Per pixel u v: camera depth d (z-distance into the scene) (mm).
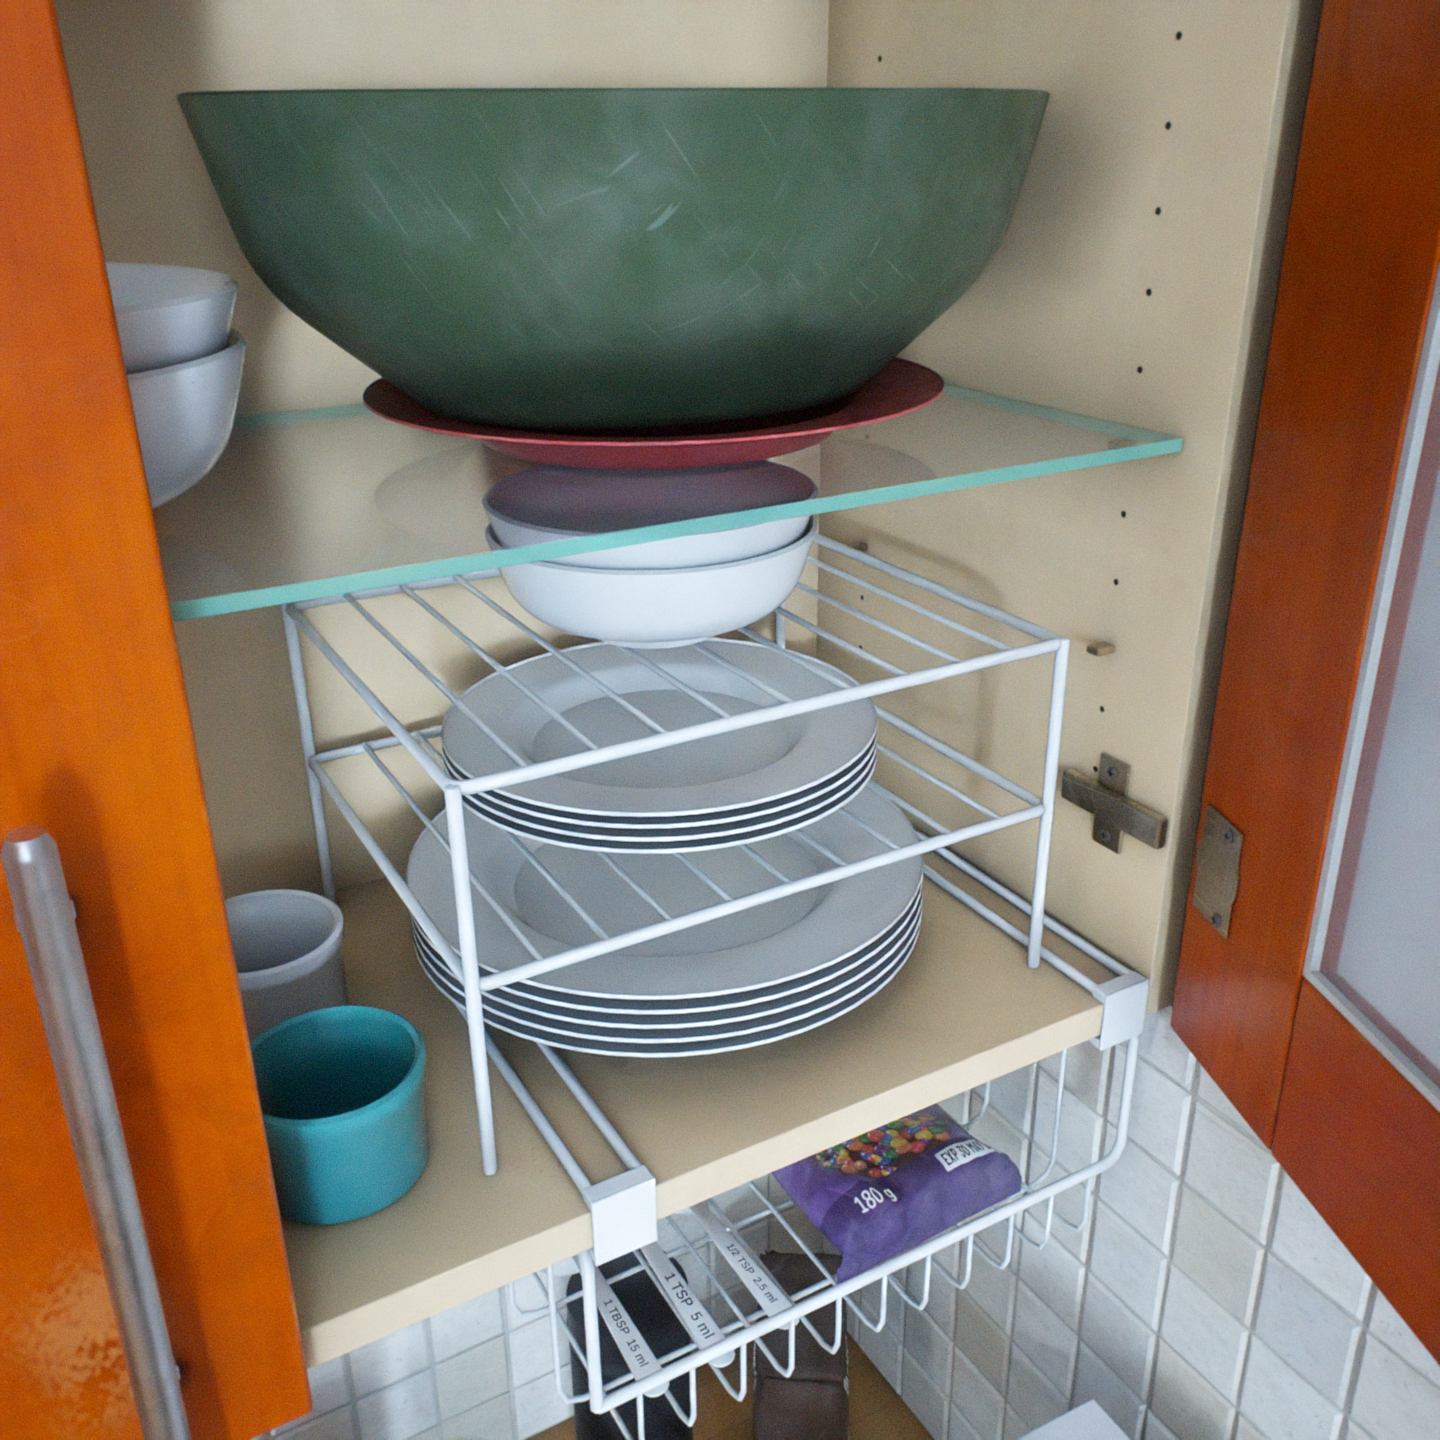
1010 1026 644
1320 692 522
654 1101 598
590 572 556
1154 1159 725
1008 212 559
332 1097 586
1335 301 495
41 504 335
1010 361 666
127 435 339
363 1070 583
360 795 754
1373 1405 628
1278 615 545
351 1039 577
